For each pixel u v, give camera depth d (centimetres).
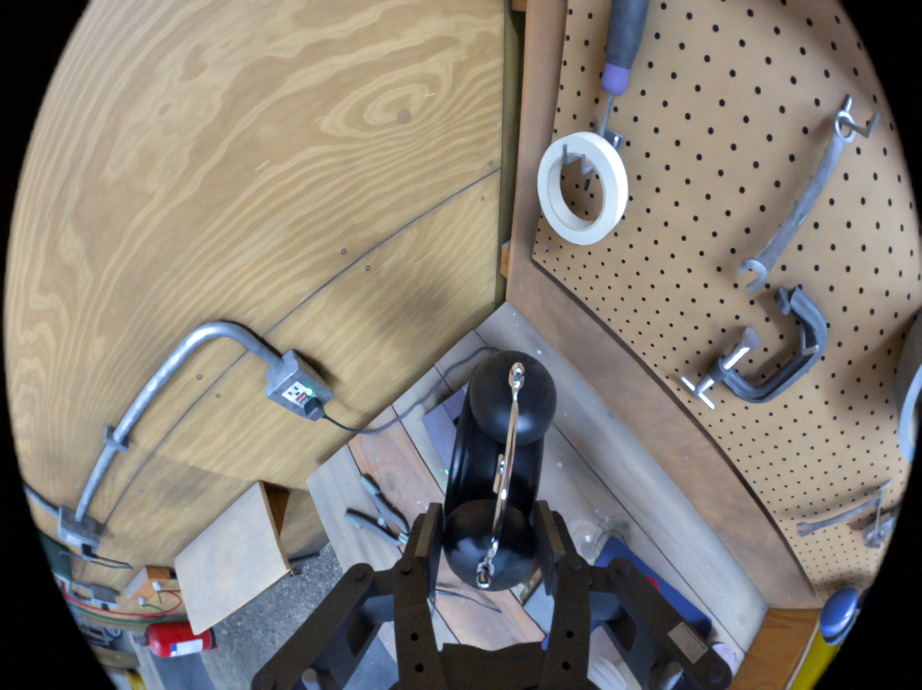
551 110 29.7
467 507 11.1
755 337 17.7
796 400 14.9
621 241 29.7
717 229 18.4
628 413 48.2
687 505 40.8
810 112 5.9
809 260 10.7
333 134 23.9
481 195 46.9
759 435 20.8
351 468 51.9
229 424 33.4
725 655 17.4
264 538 39.7
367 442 54.5
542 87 28.6
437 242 46.4
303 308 34.1
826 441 11.0
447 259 51.3
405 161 32.3
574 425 53.0
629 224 27.5
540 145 34.6
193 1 6.9
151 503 24.2
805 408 13.8
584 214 32.6
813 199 8.1
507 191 51.2
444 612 37.6
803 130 7.2
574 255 38.2
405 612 5.9
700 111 14.6
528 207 44.2
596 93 22.0
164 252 16.2
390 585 7.6
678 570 34.8
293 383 34.2
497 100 35.5
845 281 7.4
